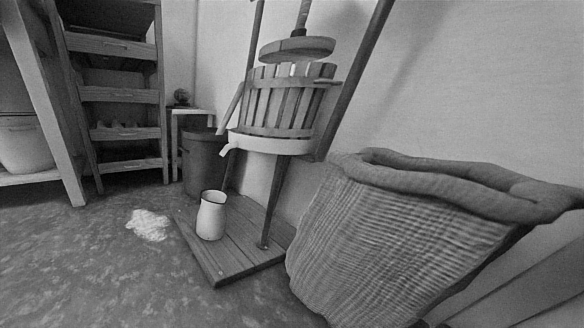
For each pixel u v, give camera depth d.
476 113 0.322
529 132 0.284
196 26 1.140
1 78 0.912
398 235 0.266
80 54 0.722
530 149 0.285
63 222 0.752
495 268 0.332
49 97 0.639
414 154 0.398
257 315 0.433
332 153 0.346
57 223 0.745
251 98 0.471
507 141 0.301
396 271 0.280
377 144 0.451
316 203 0.391
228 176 0.713
